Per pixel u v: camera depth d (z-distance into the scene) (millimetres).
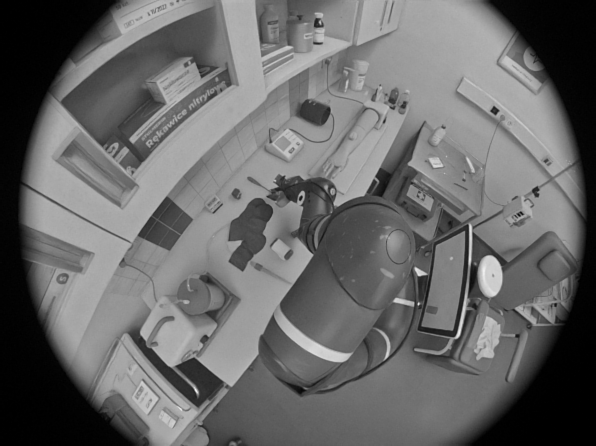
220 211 889
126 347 502
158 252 732
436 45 730
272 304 738
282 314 185
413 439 921
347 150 871
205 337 560
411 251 174
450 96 952
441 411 1027
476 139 1041
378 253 165
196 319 555
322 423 1097
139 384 467
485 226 1539
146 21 123
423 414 1046
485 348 836
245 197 917
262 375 1298
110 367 477
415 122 1325
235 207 897
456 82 842
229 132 773
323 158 984
